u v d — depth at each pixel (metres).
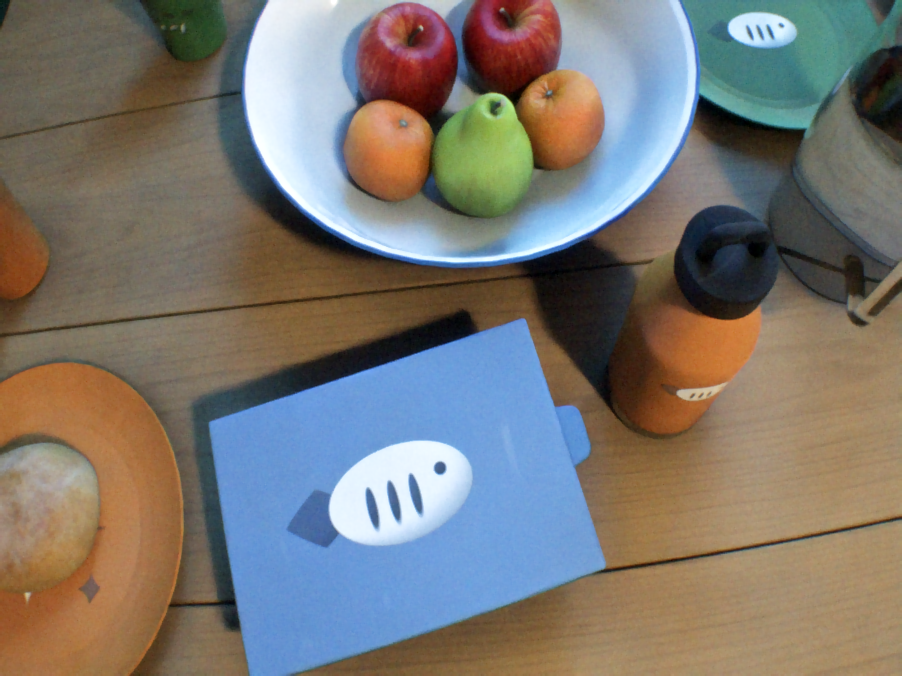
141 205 0.488
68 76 0.549
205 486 0.404
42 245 0.464
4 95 0.547
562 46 0.500
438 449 0.337
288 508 0.329
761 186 0.466
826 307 0.428
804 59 0.504
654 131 0.423
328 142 0.470
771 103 0.486
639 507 0.386
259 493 0.332
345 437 0.341
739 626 0.356
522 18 0.450
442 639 0.364
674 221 0.458
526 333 0.358
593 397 0.414
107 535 0.388
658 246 0.451
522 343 0.356
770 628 0.354
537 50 0.446
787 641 0.351
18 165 0.513
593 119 0.429
